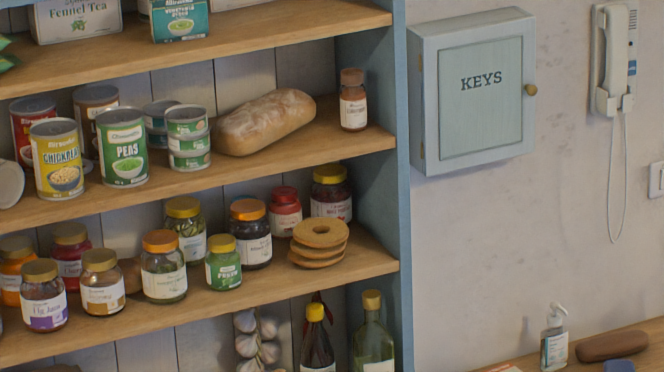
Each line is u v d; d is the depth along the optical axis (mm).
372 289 2821
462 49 2894
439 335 3210
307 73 2844
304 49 2824
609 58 3070
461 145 2969
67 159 2488
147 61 2451
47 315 2578
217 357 2984
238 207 2747
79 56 2475
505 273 3222
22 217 2461
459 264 3166
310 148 2655
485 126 2976
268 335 2947
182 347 2944
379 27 2655
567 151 3175
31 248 2658
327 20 2577
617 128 3206
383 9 2616
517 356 3315
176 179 2565
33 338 2583
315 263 2745
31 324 2588
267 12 2626
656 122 3242
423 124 2926
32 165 2592
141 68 2451
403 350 2851
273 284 2719
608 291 3354
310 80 2852
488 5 2976
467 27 2894
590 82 3137
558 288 3294
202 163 2593
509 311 3262
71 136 2481
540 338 3228
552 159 3167
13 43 2544
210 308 2658
